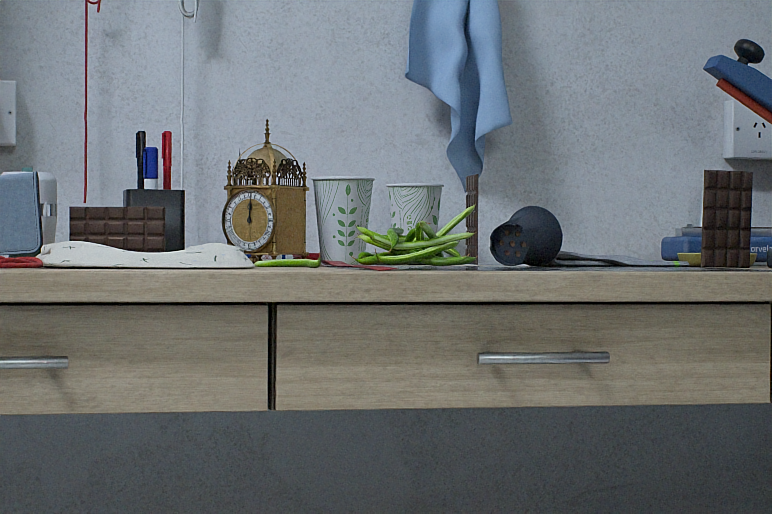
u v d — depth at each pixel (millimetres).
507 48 2423
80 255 1696
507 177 2425
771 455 2517
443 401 1686
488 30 2336
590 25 2450
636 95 2466
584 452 2454
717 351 1749
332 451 2373
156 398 1624
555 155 2440
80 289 1586
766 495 2516
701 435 2493
